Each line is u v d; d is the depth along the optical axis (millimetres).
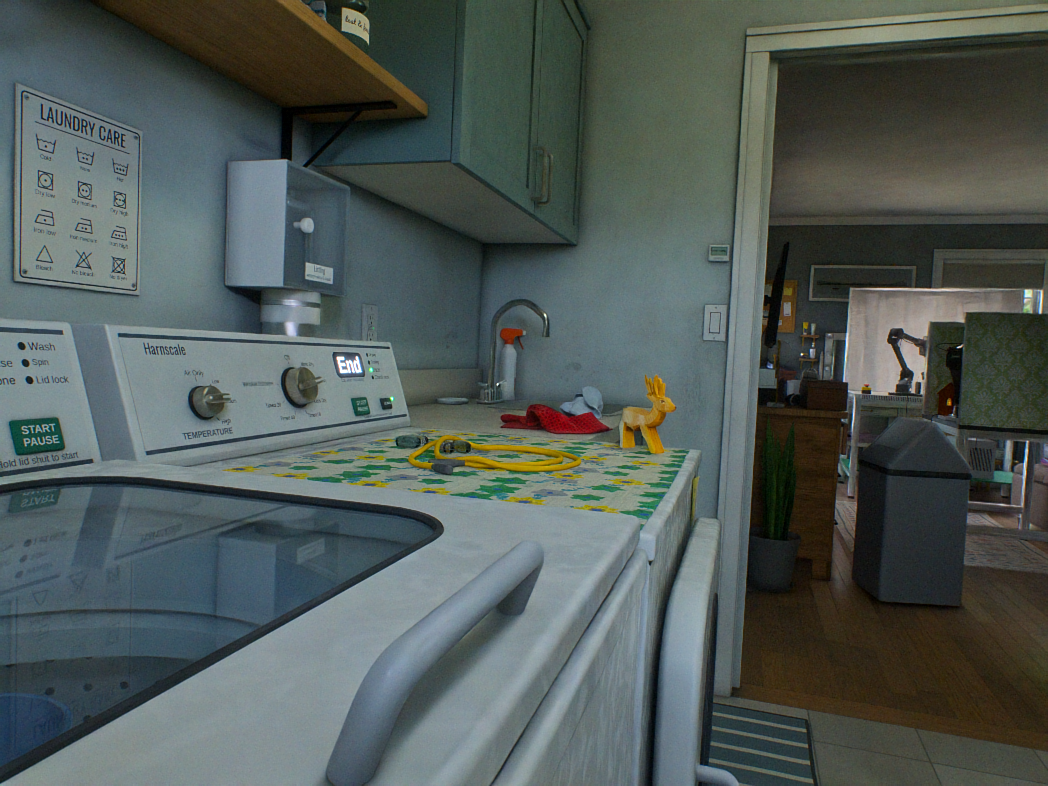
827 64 2293
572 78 2260
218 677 272
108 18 1043
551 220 2099
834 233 7297
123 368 828
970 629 3058
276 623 323
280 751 225
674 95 2327
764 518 3529
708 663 864
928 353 4903
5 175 914
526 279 2493
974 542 4628
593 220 2417
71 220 1000
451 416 1738
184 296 1214
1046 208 6529
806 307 7398
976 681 2541
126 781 206
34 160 944
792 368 7458
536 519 557
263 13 1021
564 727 328
